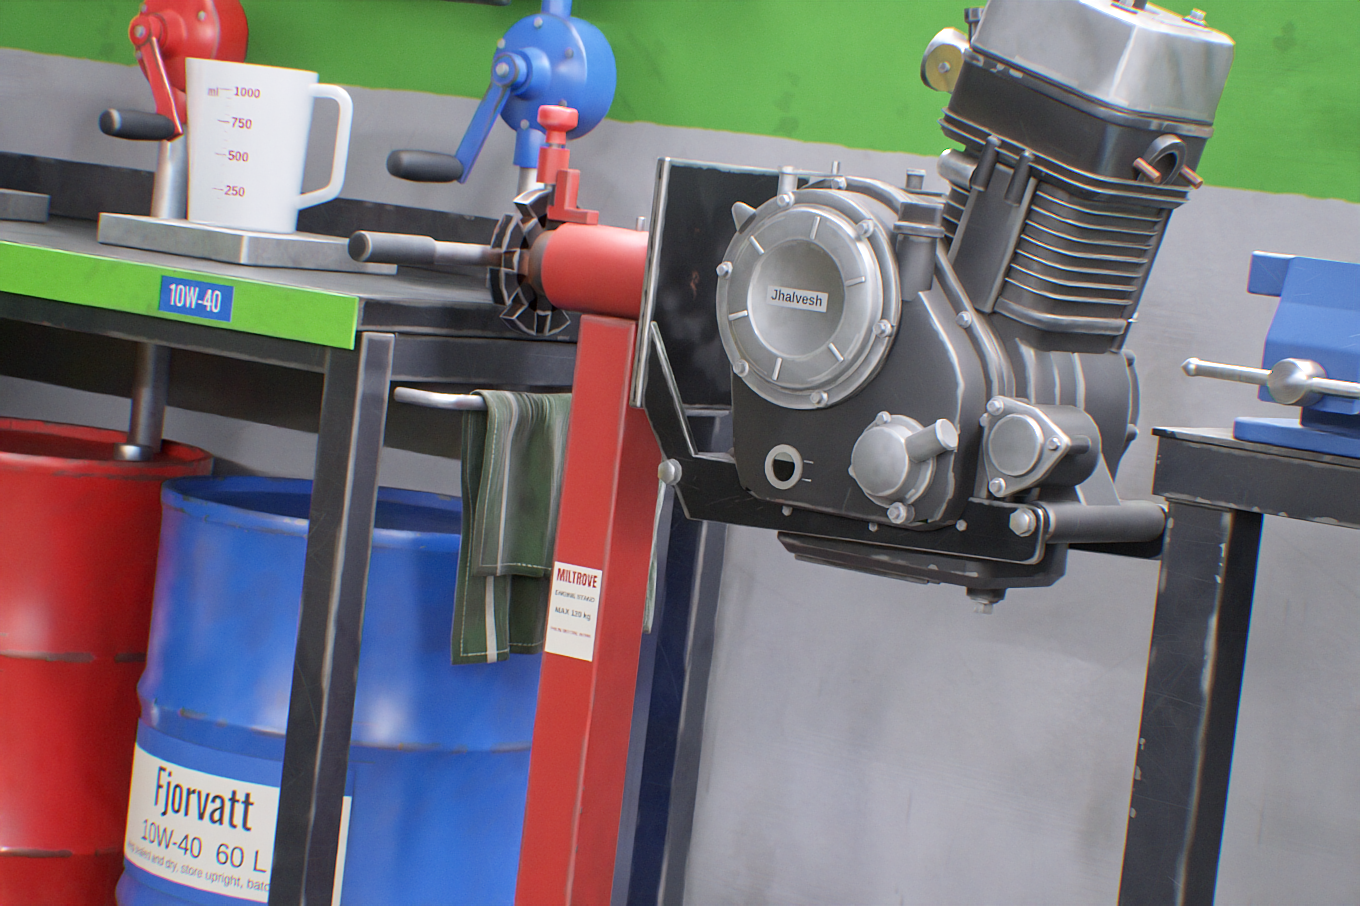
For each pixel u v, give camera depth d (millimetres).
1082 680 3416
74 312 3396
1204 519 2618
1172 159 2933
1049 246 2902
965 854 3488
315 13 3965
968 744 3487
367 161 3922
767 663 3621
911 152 3525
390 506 3691
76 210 4150
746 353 2973
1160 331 3369
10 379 4233
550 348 3390
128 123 3750
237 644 3396
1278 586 3299
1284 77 3297
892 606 3537
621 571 3218
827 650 3580
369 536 3227
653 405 3089
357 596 3226
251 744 3391
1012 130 2901
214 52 3844
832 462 2950
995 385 2901
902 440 2884
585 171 3753
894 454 2883
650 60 3705
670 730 3621
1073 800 3421
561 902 3231
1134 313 3013
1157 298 3371
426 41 3875
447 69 3858
